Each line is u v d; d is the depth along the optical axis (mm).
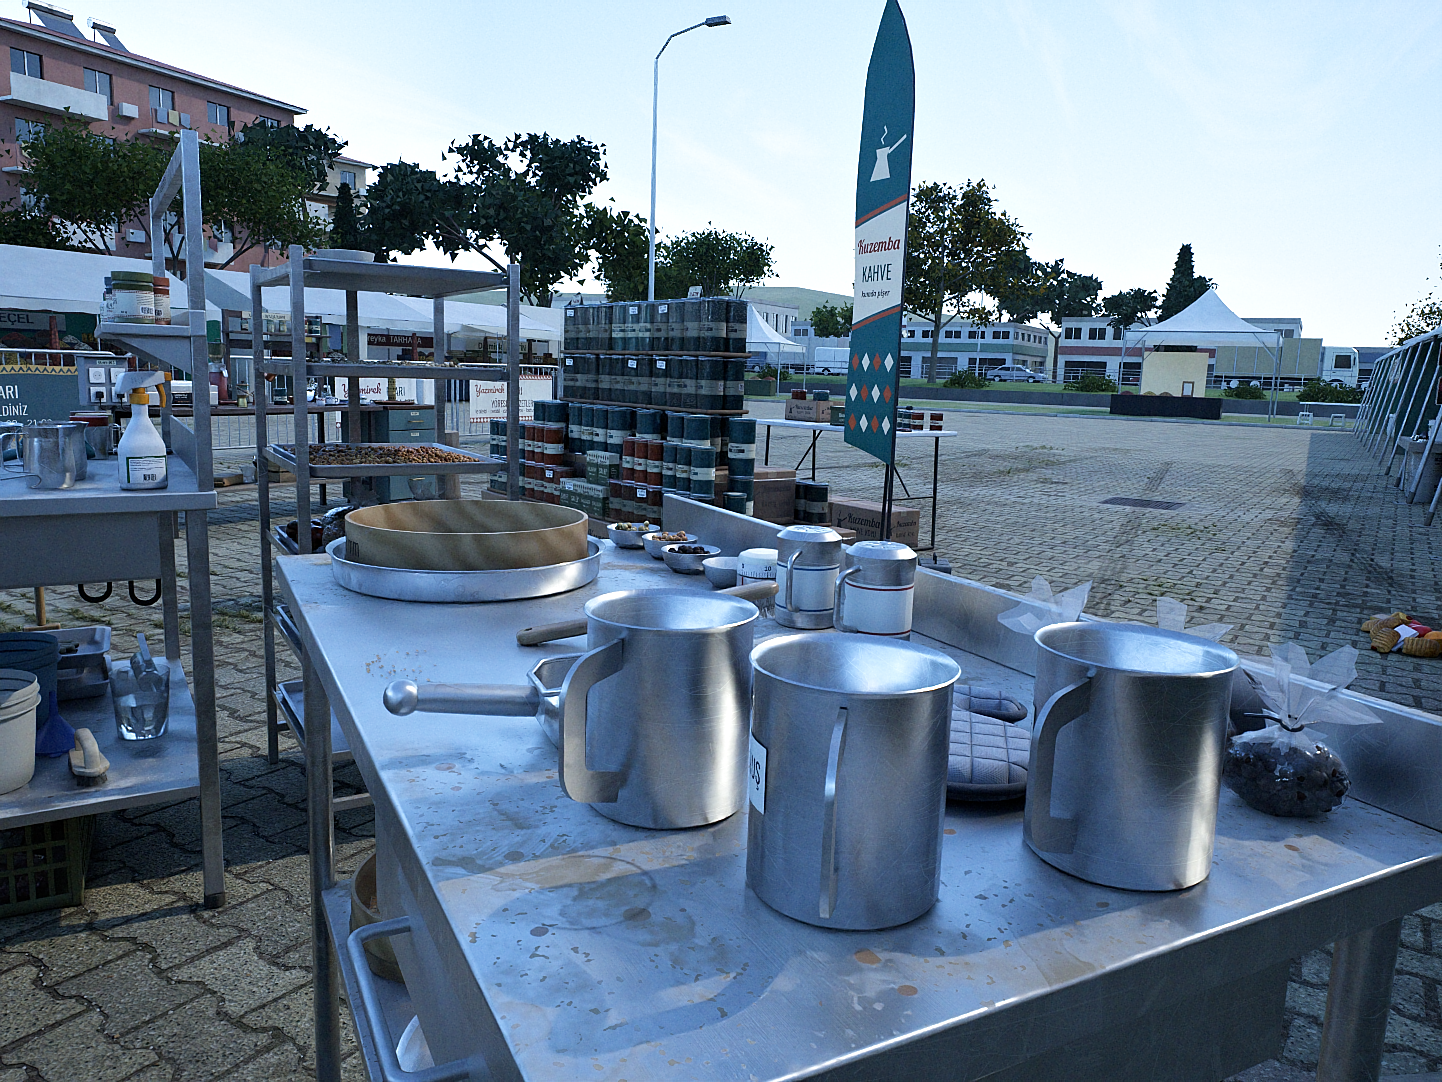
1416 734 651
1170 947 502
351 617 1081
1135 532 7773
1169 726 534
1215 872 579
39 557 1851
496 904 519
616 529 1563
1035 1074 543
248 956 1918
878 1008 444
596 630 609
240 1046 1669
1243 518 8808
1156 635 621
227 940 1971
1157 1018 586
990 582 5676
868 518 6600
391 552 1167
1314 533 8043
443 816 617
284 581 1282
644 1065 403
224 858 2289
